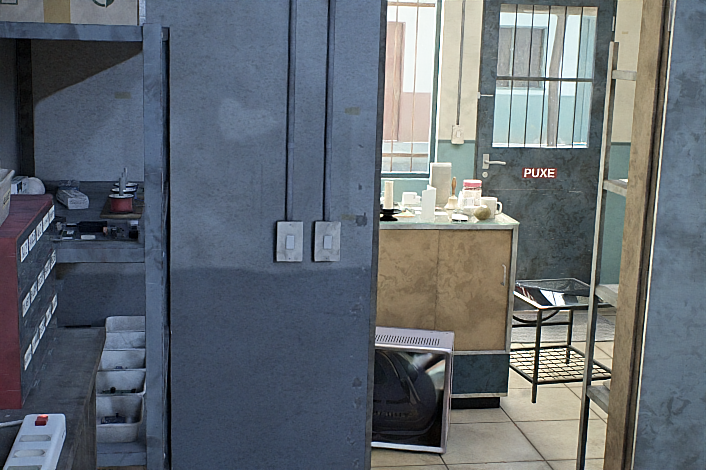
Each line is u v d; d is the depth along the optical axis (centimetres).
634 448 319.5
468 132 645.2
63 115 275.9
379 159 292.2
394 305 472.0
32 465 115.6
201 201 286.4
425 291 473.0
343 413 305.9
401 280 470.1
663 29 301.9
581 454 389.6
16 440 122.7
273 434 303.7
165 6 274.4
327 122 285.9
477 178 652.5
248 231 290.3
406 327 475.0
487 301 480.0
